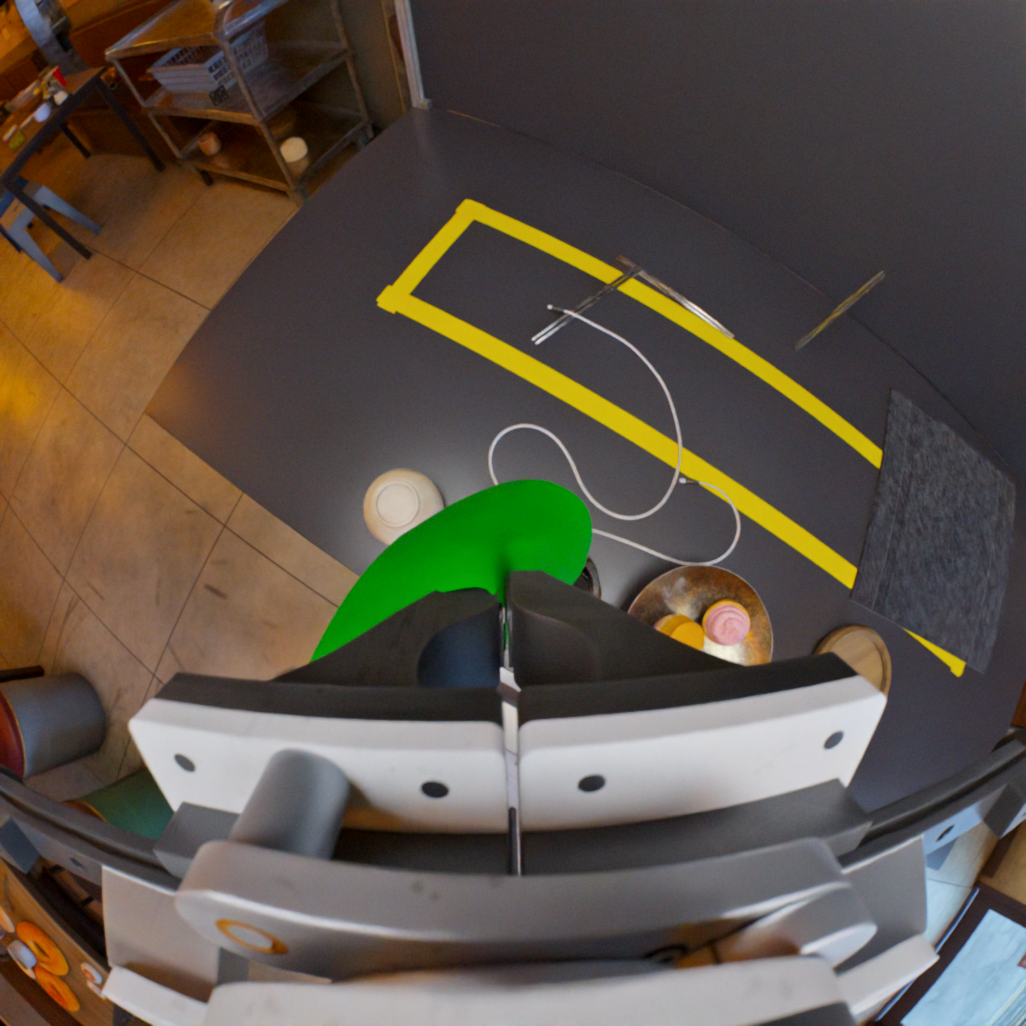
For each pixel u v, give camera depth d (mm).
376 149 699
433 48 575
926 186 376
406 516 533
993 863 1060
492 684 96
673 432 624
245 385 622
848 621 589
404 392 624
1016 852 971
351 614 130
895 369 656
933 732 562
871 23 228
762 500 613
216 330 636
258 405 618
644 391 632
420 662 71
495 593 99
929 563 601
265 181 1258
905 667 579
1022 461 598
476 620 88
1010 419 559
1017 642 586
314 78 979
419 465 609
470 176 688
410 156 695
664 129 562
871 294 600
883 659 561
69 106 835
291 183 1234
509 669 573
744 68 395
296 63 990
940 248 437
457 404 623
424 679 74
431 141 702
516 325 643
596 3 396
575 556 201
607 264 663
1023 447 574
